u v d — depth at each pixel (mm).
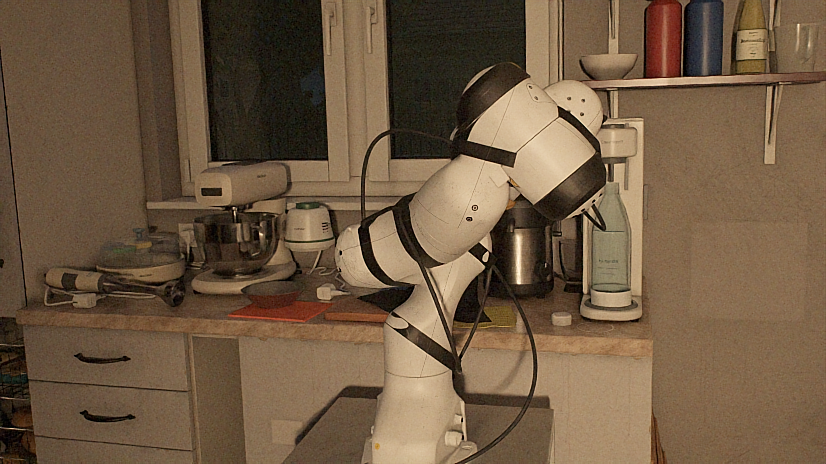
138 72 2436
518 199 1380
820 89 1944
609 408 1615
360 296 1868
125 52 2380
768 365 2074
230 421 2063
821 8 1916
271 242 2084
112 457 1967
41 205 2047
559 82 1054
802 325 2037
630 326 1649
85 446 1985
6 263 1976
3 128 1922
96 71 2252
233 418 2079
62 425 1994
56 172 2099
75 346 1946
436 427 1200
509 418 1415
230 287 2003
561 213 970
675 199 2073
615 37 2043
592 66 1930
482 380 1679
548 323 1691
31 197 2012
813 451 2077
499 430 1364
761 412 2097
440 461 1198
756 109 1989
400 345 1230
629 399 1601
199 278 2072
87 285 1986
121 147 2366
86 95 2212
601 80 1877
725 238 2055
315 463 1258
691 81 1825
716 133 2022
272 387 1816
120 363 1918
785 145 1984
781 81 1775
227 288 2004
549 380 1640
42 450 2023
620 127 1655
